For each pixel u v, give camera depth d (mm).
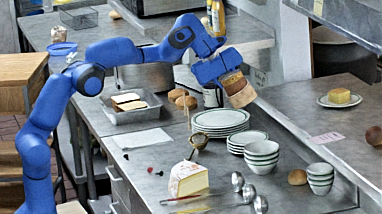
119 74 5345
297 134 4014
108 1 5511
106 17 7032
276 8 4442
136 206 4382
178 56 4252
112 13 6920
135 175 4361
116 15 6915
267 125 4731
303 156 4360
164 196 4135
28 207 4143
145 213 4227
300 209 3919
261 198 3860
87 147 5687
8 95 5516
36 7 9858
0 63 5804
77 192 6601
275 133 4646
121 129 4897
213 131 4658
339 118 4043
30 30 6880
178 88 5242
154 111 4974
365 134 3739
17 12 9819
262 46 4505
